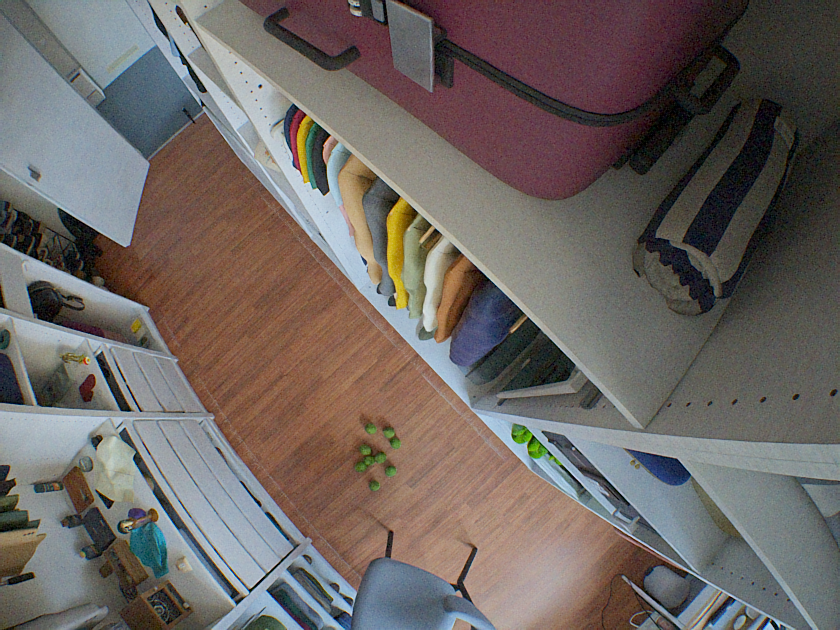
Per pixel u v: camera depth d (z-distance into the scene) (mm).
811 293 208
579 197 391
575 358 351
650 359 341
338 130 431
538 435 922
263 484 2086
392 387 2211
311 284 2405
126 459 1247
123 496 1204
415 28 230
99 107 3143
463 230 387
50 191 1726
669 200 326
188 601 1087
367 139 424
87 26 2501
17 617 570
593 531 1906
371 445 2127
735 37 368
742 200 273
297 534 1927
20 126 1393
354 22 311
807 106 338
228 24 520
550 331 356
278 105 874
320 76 460
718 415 232
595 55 178
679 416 285
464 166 407
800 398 158
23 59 1274
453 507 2007
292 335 2324
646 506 574
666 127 361
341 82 454
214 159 2742
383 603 1417
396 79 343
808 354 174
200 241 2546
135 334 2272
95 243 2630
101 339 1630
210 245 2531
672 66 195
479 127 306
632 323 352
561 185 313
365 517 2015
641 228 378
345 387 2224
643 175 396
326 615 1469
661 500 574
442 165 409
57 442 1098
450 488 2038
